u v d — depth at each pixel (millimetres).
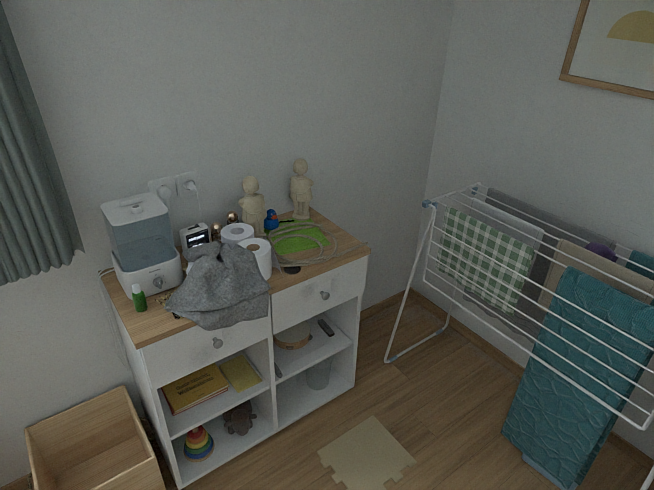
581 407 1426
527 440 1652
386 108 1876
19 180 1095
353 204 2020
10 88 1004
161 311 1286
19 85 1049
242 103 1484
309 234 1660
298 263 1473
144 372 1283
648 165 1449
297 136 1673
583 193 1645
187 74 1338
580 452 1484
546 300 1563
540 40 1605
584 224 1677
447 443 1838
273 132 1604
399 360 2213
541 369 1505
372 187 2044
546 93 1644
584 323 1328
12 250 1142
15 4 1040
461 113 1972
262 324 1434
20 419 1521
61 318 1447
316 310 1565
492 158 1913
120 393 1682
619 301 1232
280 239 1615
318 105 1667
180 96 1355
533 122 1718
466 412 1966
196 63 1340
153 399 1330
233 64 1407
